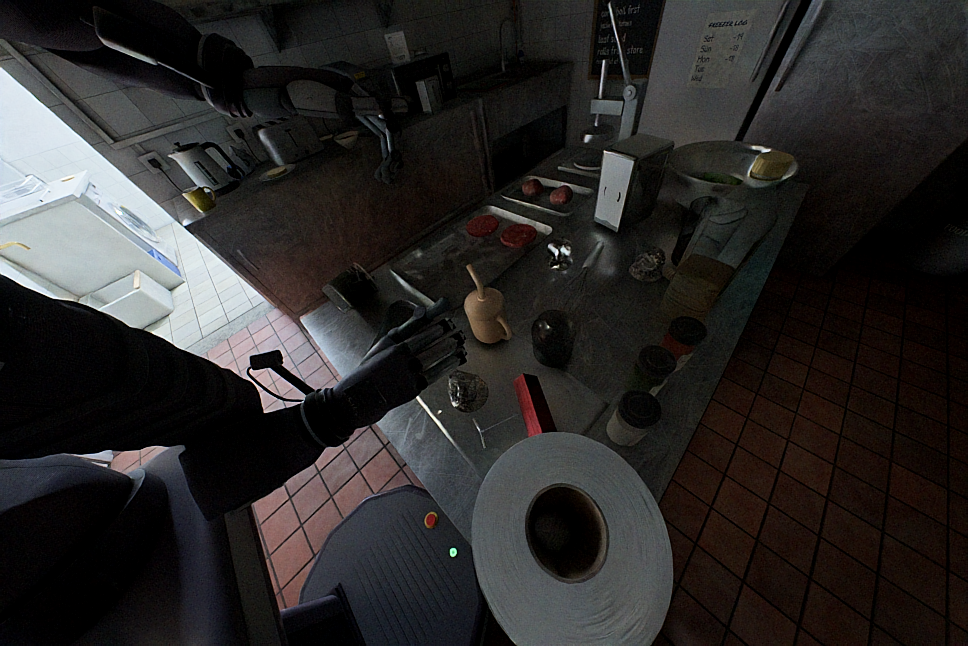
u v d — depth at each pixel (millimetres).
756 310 1512
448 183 2145
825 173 1276
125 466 1438
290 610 636
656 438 382
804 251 1515
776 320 1454
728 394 1247
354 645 704
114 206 2485
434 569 807
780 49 1267
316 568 846
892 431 1059
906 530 876
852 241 1355
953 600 767
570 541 313
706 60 1411
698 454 1113
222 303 2297
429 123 1750
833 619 782
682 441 374
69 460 288
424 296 642
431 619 738
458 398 420
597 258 620
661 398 416
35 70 1038
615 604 136
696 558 915
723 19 1284
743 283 534
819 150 1244
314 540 1107
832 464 1023
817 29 1048
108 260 2216
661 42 1483
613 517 159
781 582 848
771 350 1353
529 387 434
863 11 959
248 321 2088
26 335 88
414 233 2141
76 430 133
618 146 582
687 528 970
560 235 720
